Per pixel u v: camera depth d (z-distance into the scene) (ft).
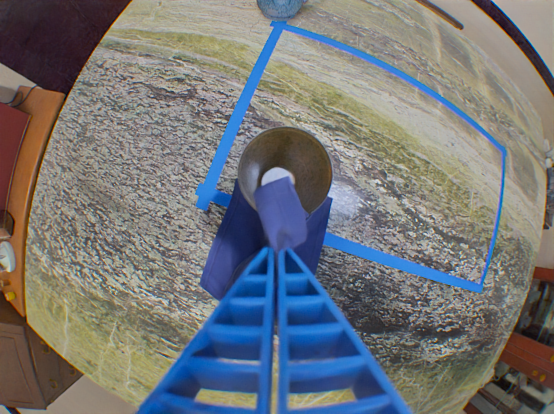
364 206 0.924
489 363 0.767
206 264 0.904
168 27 1.029
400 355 0.842
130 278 0.905
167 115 0.973
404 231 0.910
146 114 0.976
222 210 0.930
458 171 0.932
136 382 0.841
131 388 0.834
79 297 0.893
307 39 1.005
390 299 0.880
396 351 0.847
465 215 0.909
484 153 0.940
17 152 1.510
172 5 1.049
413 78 0.982
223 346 0.187
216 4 1.040
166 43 1.016
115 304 0.892
